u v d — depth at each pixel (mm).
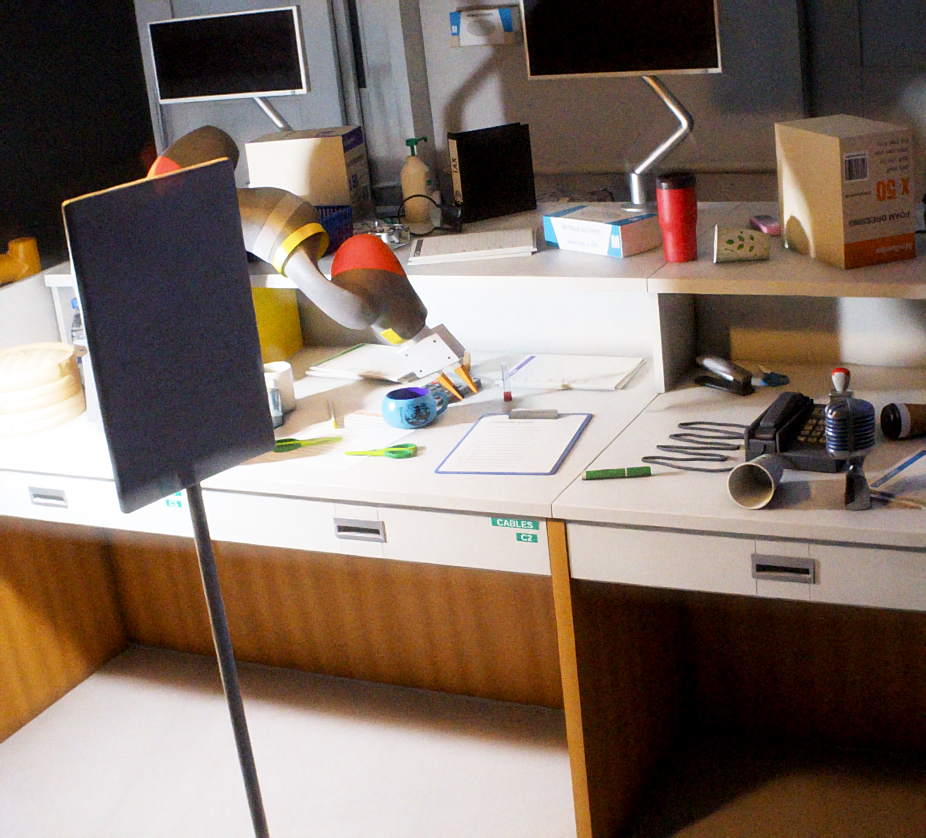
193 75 3897
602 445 2769
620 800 2897
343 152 3674
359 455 2857
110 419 1767
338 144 3669
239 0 5379
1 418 3201
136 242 1758
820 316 3054
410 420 2944
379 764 3271
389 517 2707
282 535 2833
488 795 3109
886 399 2837
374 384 3277
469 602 3401
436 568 3407
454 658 3477
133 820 3140
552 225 3229
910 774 2987
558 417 2929
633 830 2929
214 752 3386
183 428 1855
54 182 8591
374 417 3062
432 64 5272
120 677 3784
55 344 3387
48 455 3057
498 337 3405
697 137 4944
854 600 2361
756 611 3086
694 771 3106
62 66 8575
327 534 2784
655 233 3142
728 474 2568
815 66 4646
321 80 5333
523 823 2997
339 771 3259
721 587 2460
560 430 2858
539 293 3320
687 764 3135
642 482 2577
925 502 2337
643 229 3116
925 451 2533
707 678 3195
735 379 2955
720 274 2884
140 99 9260
